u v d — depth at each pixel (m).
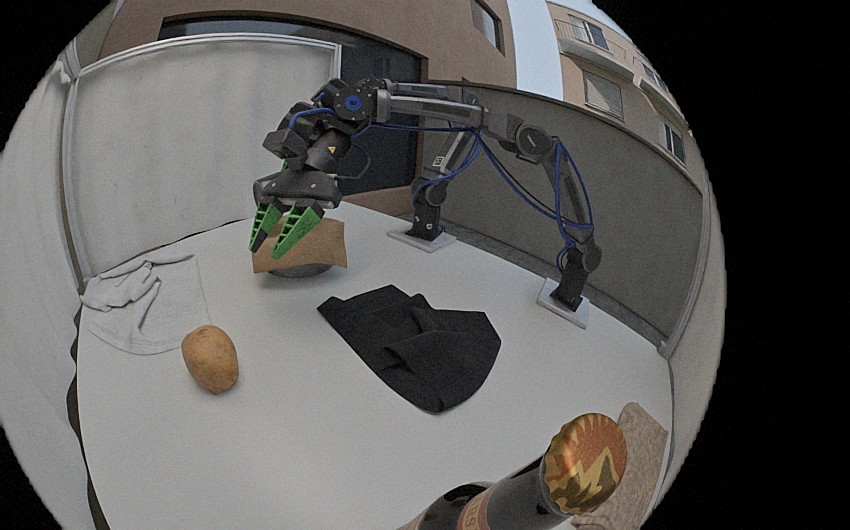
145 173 0.575
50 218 0.274
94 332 0.359
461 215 3.370
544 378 0.332
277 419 0.290
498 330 0.432
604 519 0.082
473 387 0.318
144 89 0.428
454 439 0.269
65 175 0.331
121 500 0.139
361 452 0.260
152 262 0.573
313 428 0.284
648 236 1.458
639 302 1.738
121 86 0.358
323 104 0.480
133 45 0.704
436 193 0.651
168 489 0.182
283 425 0.284
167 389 0.300
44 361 0.183
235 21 1.216
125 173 0.526
